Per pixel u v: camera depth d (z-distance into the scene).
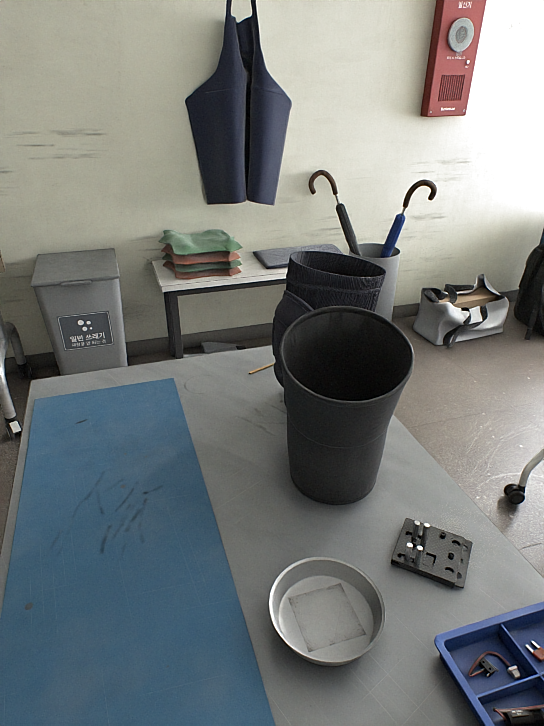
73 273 1.921
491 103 2.426
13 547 0.578
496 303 2.545
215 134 2.071
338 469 0.595
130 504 0.633
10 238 2.087
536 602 0.519
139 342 2.457
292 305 0.701
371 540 0.586
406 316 2.859
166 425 0.775
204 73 2.015
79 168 2.041
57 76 1.883
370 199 2.472
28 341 2.307
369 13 2.091
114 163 2.069
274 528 0.601
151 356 2.475
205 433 0.760
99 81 1.927
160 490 0.654
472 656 0.469
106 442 0.740
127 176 2.106
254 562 0.560
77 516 0.617
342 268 0.789
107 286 1.913
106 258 2.076
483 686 0.447
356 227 2.520
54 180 2.036
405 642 0.483
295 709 0.433
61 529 0.600
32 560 0.563
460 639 0.471
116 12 1.847
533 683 0.444
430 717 0.428
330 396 0.697
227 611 0.508
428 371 2.342
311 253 0.775
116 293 1.941
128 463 0.700
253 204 2.314
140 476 0.677
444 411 2.065
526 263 2.697
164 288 2.019
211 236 2.185
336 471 0.598
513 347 2.542
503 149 2.558
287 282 0.723
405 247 2.657
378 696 0.442
